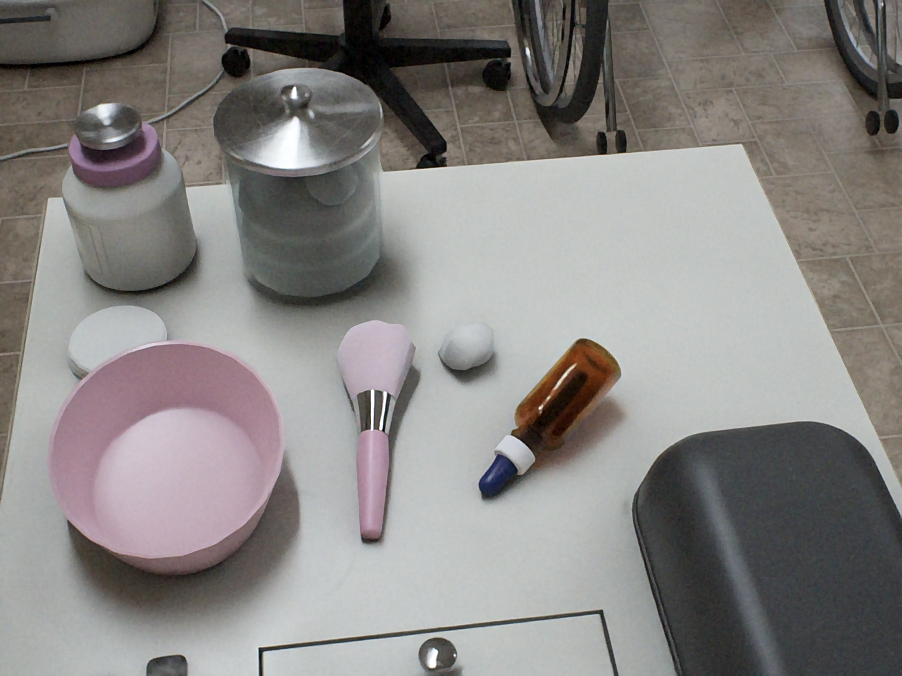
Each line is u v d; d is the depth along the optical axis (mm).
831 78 2255
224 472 664
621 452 679
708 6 2422
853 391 710
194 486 658
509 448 655
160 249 747
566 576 624
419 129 1990
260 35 2167
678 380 716
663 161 856
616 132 2019
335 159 680
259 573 625
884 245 1941
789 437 608
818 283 1881
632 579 623
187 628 603
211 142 2119
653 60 2293
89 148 720
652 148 2110
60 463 629
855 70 2231
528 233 804
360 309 755
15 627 603
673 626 583
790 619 537
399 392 689
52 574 624
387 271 779
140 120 714
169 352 679
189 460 670
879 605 542
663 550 595
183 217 754
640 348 733
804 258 1920
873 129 2041
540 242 798
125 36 2253
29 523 646
